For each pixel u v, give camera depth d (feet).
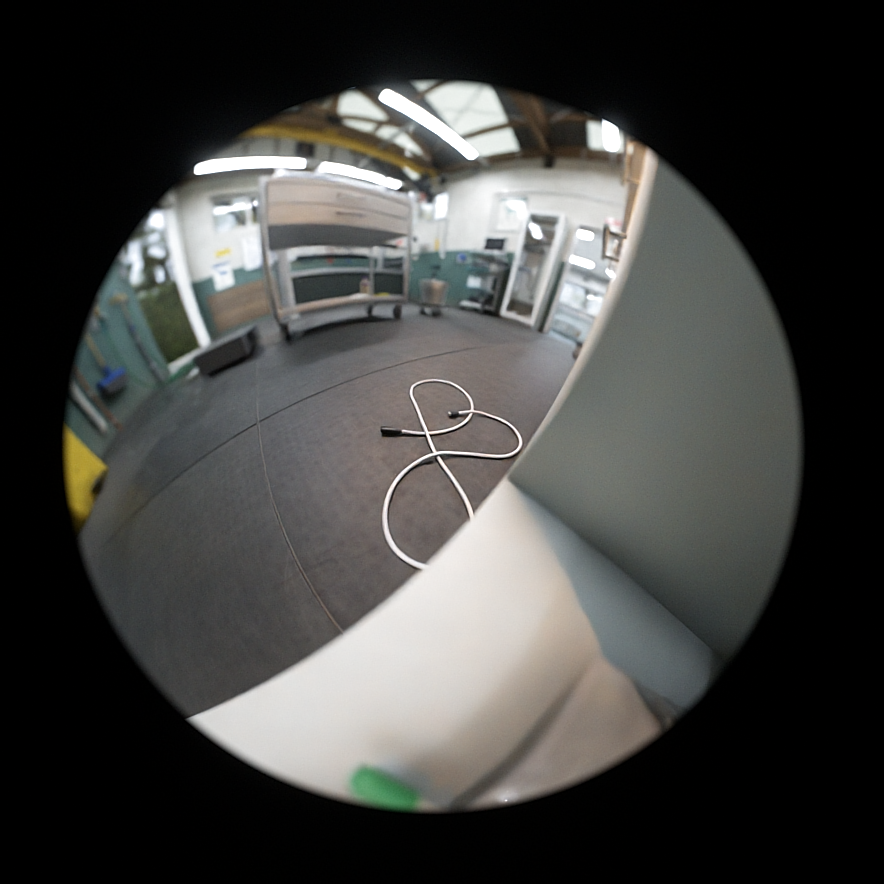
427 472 0.794
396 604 0.195
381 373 1.425
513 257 6.079
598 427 0.188
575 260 8.084
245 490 0.569
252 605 0.284
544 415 1.274
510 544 0.274
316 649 0.264
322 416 0.976
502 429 1.070
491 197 3.878
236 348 1.512
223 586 0.275
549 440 0.260
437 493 0.728
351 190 0.892
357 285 6.495
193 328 3.546
